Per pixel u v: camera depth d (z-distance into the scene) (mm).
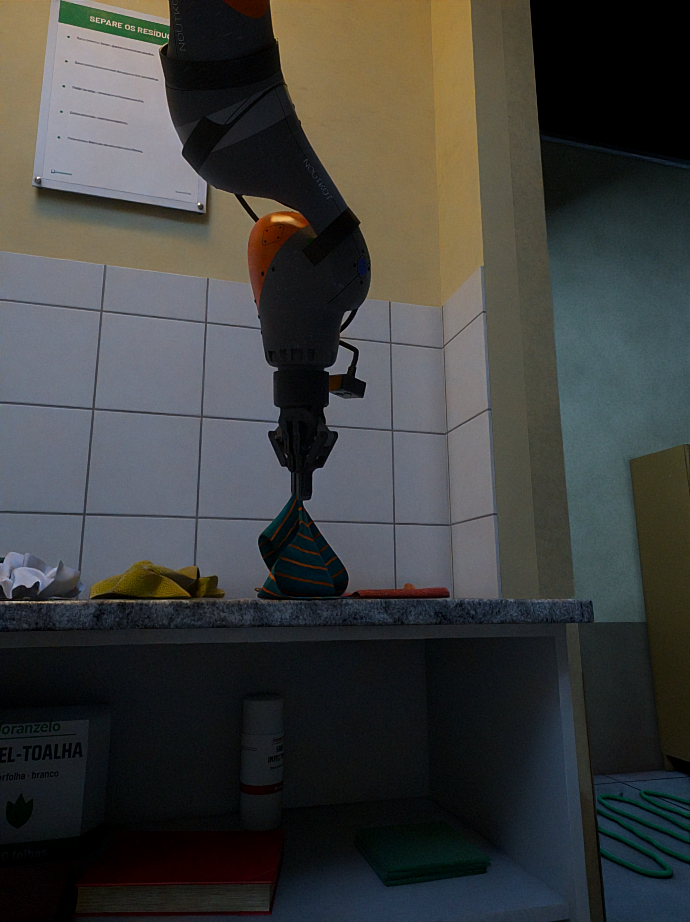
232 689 1119
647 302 3763
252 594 1182
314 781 1124
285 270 764
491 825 954
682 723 3047
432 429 1354
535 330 1244
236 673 1126
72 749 918
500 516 1138
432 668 1190
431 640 1201
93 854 912
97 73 1306
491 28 1377
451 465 1318
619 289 3727
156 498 1172
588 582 3265
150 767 1060
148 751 1064
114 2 1372
